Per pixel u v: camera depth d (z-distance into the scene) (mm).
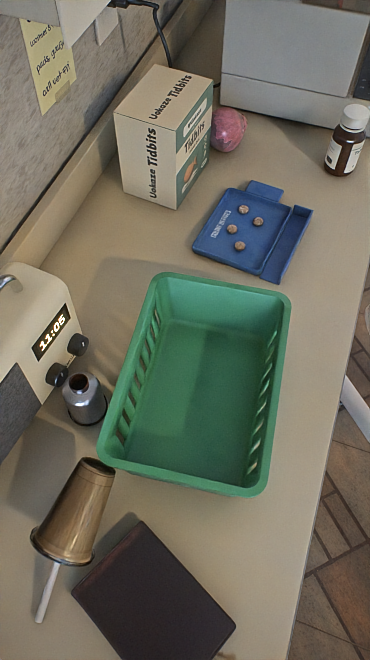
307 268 769
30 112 680
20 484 591
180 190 811
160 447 613
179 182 793
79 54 756
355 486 1486
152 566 531
